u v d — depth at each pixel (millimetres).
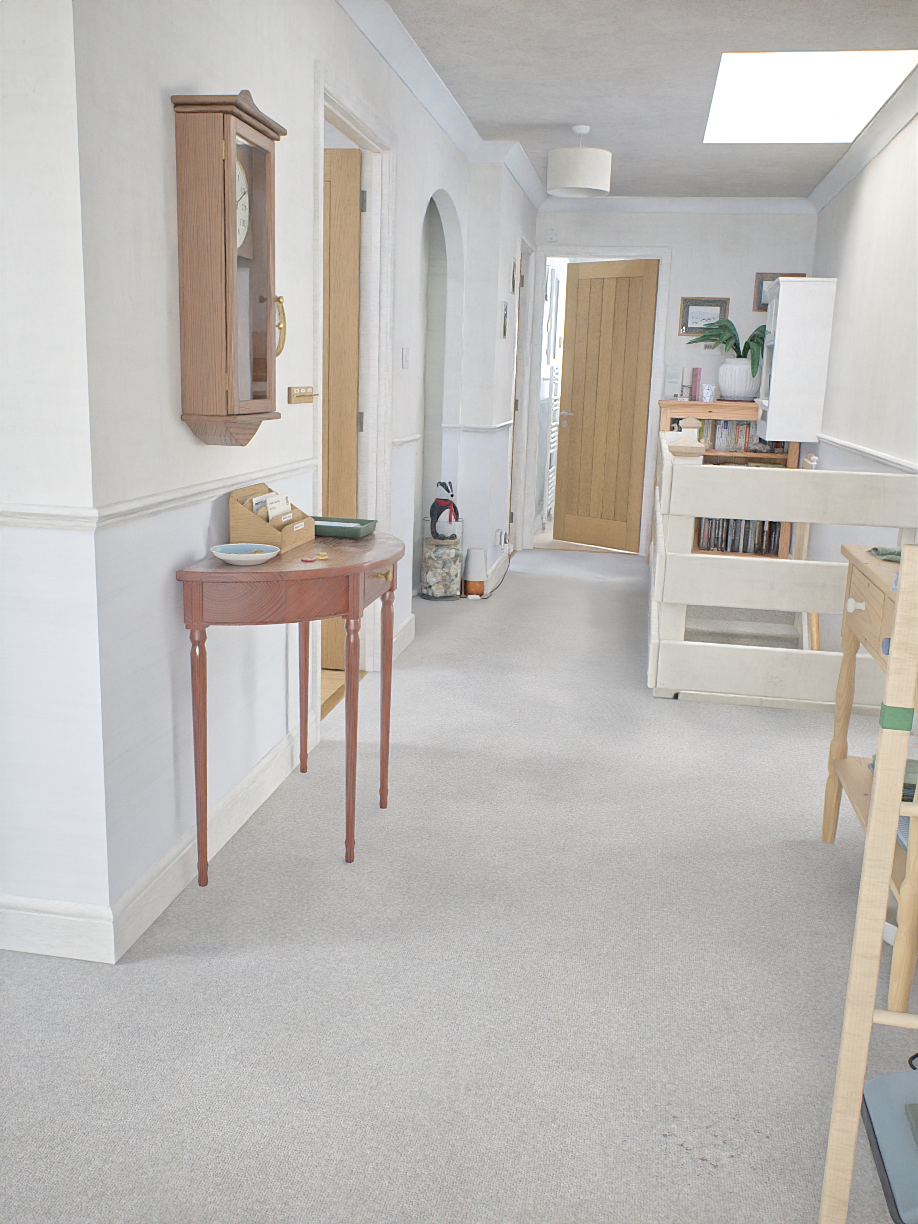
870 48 3728
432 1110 1773
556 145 5456
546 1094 1822
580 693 4144
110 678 2099
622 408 7419
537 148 5543
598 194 5200
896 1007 2053
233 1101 1778
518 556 7243
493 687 4185
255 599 2361
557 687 4214
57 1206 1545
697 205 6893
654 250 7008
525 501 7501
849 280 5518
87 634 2042
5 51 1838
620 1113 1781
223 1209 1550
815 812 3064
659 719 3859
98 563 2020
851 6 3322
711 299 7007
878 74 4601
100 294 1959
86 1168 1620
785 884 2617
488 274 5616
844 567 3862
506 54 3938
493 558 6193
